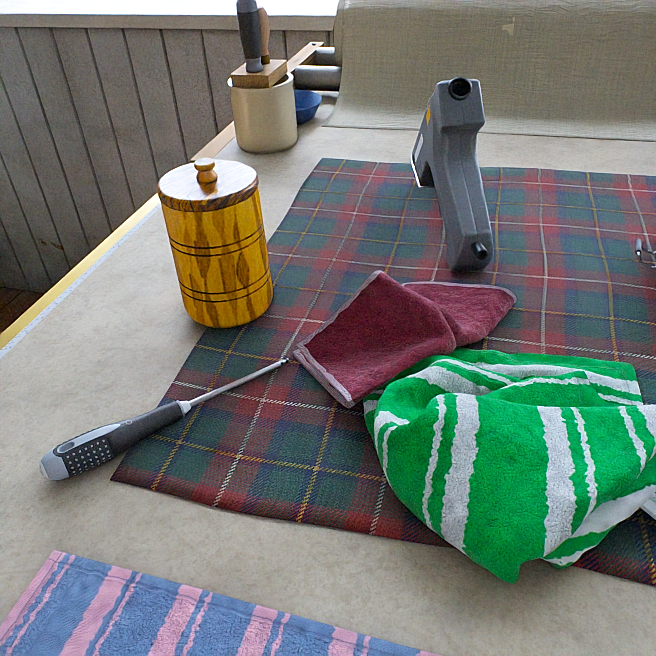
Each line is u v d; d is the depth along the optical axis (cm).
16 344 61.7
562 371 52.3
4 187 203.5
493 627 37.2
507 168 87.8
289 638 36.9
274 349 58.7
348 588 39.6
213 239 54.8
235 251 56.3
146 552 42.4
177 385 55.4
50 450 46.9
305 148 98.0
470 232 62.3
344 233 75.6
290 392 53.9
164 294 67.3
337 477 46.4
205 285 57.9
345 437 49.5
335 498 44.9
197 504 45.3
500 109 105.2
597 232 72.6
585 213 76.4
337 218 78.7
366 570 40.5
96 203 196.4
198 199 52.9
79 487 47.1
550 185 82.9
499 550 38.3
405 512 43.7
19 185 201.1
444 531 40.3
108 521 44.6
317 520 43.5
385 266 69.2
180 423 51.7
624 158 88.8
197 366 57.3
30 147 190.4
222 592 39.8
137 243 76.6
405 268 68.6
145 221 82.0
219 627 37.7
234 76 91.3
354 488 45.5
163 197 54.0
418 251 71.3
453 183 65.1
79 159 187.8
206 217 53.5
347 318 56.2
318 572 40.6
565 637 36.5
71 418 53.0
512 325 59.7
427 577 39.9
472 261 64.5
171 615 38.4
